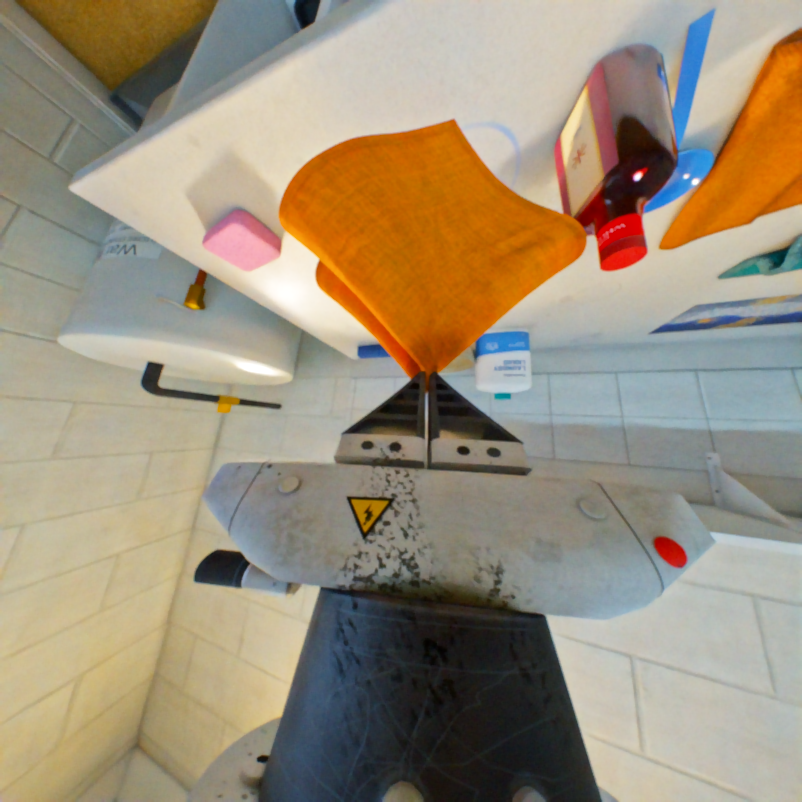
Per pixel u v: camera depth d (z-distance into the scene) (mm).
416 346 129
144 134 206
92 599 660
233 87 167
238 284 409
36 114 569
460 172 156
